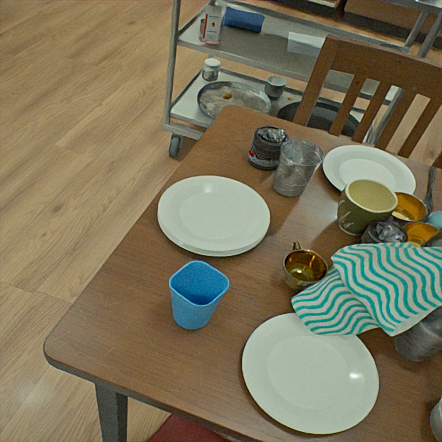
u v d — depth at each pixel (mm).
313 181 929
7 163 1855
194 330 675
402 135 2380
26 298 1477
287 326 686
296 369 652
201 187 838
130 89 2307
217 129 996
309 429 589
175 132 1926
